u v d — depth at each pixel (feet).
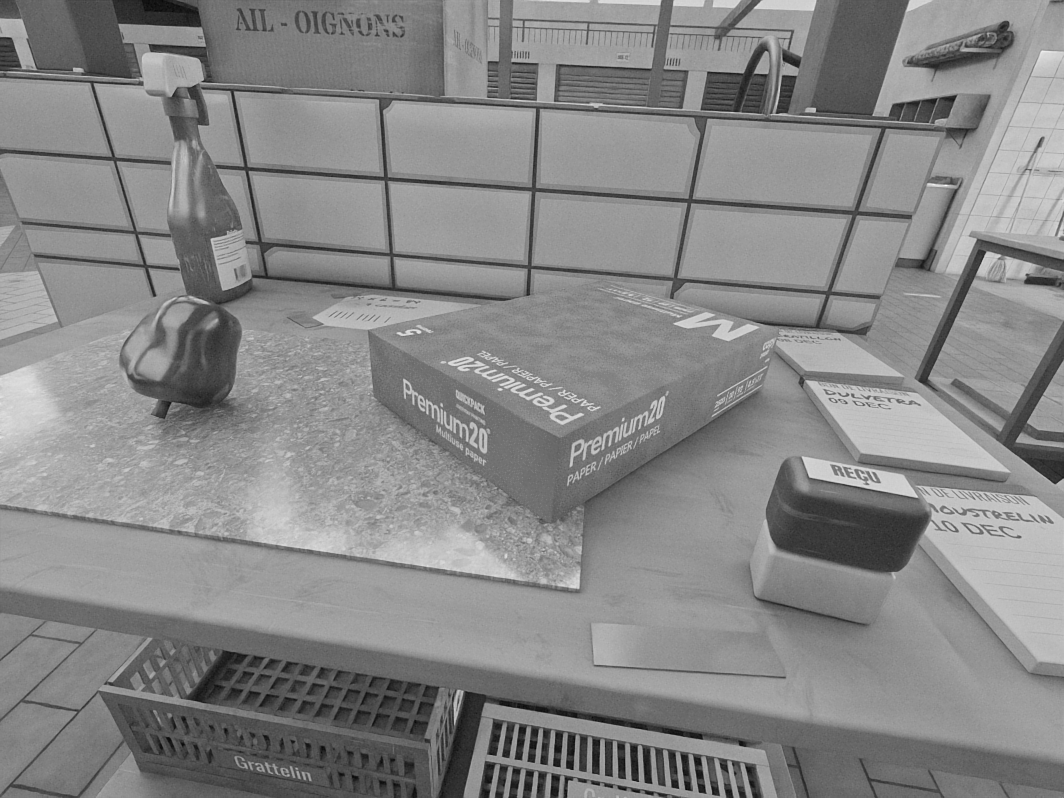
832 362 1.800
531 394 1.024
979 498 1.103
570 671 0.717
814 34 2.053
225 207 2.039
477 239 2.260
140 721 1.987
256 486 1.031
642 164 2.036
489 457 1.060
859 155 1.923
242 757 1.989
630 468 1.133
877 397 1.551
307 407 1.335
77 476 1.027
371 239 2.325
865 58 1.943
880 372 1.739
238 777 2.075
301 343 1.729
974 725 0.681
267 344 1.704
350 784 1.989
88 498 0.970
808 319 2.224
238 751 1.992
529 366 1.150
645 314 1.567
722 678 0.721
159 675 2.173
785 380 1.704
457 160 2.122
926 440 1.324
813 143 1.926
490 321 1.420
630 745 2.285
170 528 0.911
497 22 46.456
